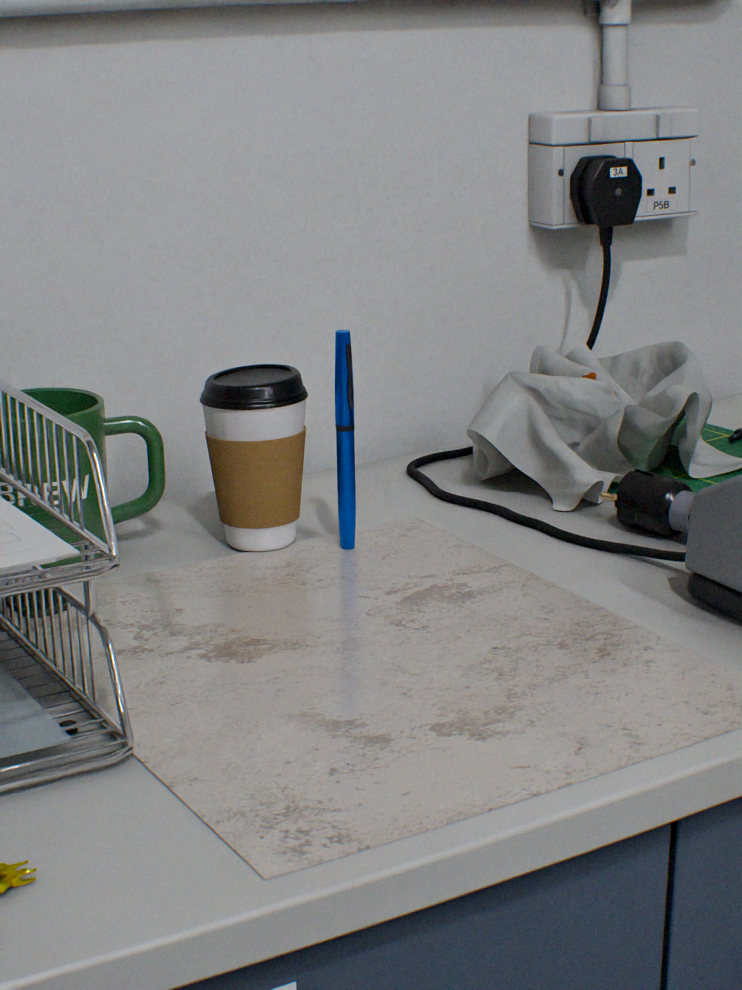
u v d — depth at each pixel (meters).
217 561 1.019
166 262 1.127
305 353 1.200
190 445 1.170
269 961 0.657
